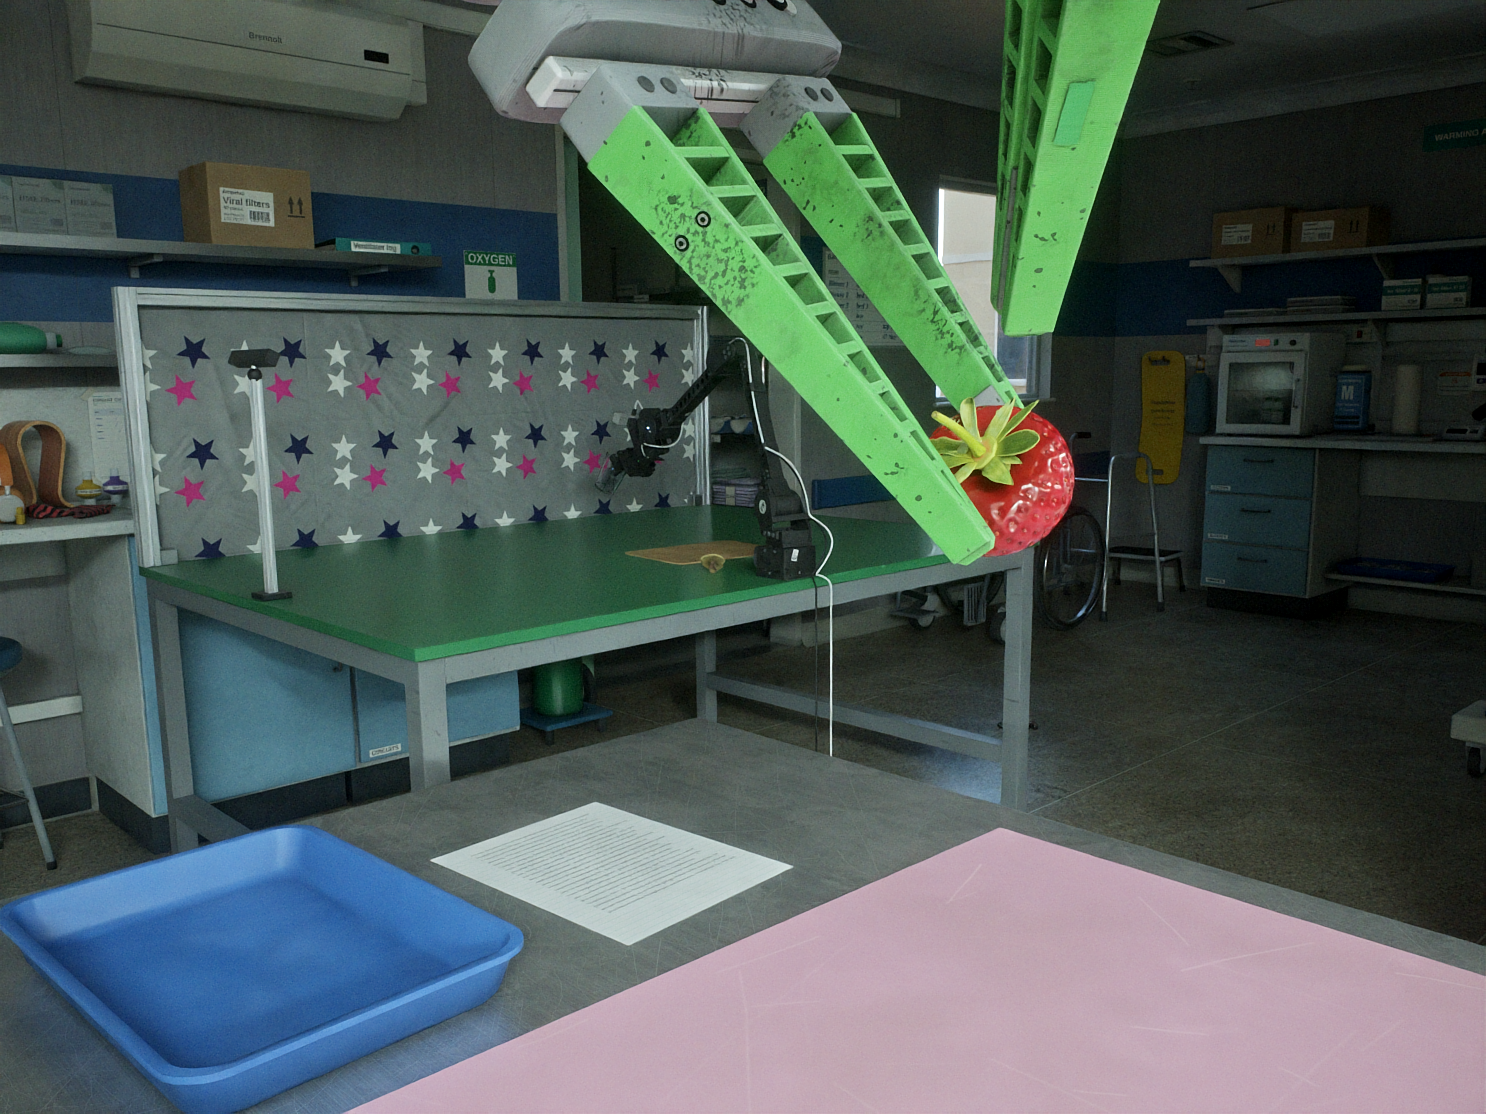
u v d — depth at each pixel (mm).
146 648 3106
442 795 1067
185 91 3484
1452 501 5929
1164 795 3593
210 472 3046
